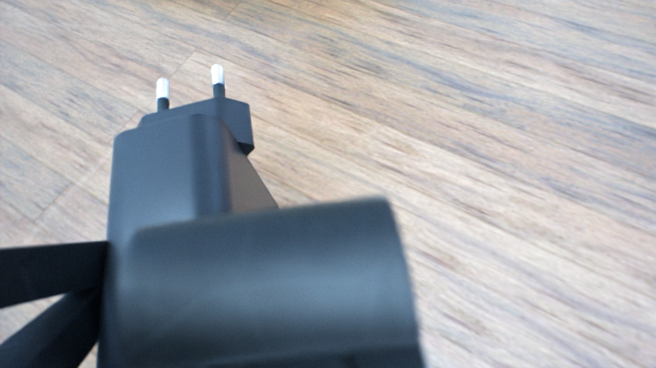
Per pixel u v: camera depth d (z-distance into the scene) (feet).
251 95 0.710
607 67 0.646
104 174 0.670
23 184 0.681
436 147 0.617
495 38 0.702
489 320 0.496
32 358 0.233
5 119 0.757
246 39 0.777
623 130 0.592
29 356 0.235
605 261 0.512
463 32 0.717
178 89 0.738
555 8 0.717
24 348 0.241
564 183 0.566
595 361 0.463
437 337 0.495
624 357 0.462
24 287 0.230
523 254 0.528
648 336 0.468
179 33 0.808
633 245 0.516
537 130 0.609
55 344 0.248
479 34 0.711
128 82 0.762
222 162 0.328
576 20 0.698
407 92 0.672
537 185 0.569
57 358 0.249
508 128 0.617
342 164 0.623
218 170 0.320
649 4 0.695
